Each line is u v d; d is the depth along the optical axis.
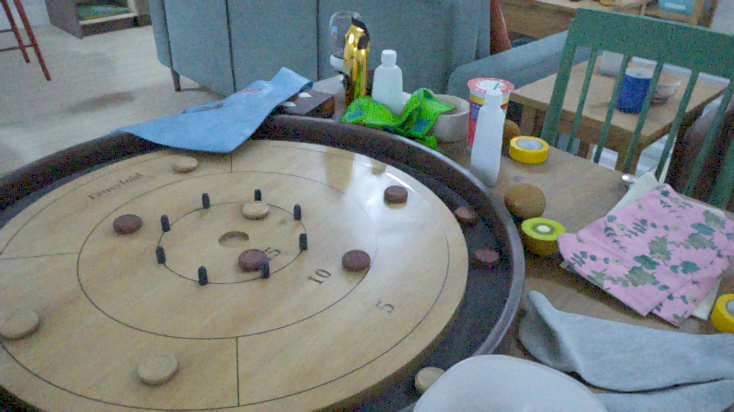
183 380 0.537
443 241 0.731
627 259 0.733
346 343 0.581
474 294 0.676
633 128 1.554
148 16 4.229
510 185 0.908
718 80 3.577
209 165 0.880
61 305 0.616
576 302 0.683
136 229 0.730
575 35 1.309
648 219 0.810
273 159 0.902
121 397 0.520
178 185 0.828
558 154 1.002
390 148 0.946
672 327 0.652
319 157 0.911
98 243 0.709
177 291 0.639
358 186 0.840
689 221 0.811
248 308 0.620
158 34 3.007
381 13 1.917
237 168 0.874
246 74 2.576
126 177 0.843
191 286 0.647
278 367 0.553
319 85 1.244
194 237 0.724
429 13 1.787
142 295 0.633
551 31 3.255
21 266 0.669
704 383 0.574
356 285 0.655
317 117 1.062
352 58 1.010
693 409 0.538
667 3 4.330
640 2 3.290
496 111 0.857
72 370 0.544
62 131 2.759
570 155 1.000
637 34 1.237
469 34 1.824
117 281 0.651
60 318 0.600
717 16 4.387
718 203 1.202
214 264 0.681
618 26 1.252
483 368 0.514
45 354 0.559
